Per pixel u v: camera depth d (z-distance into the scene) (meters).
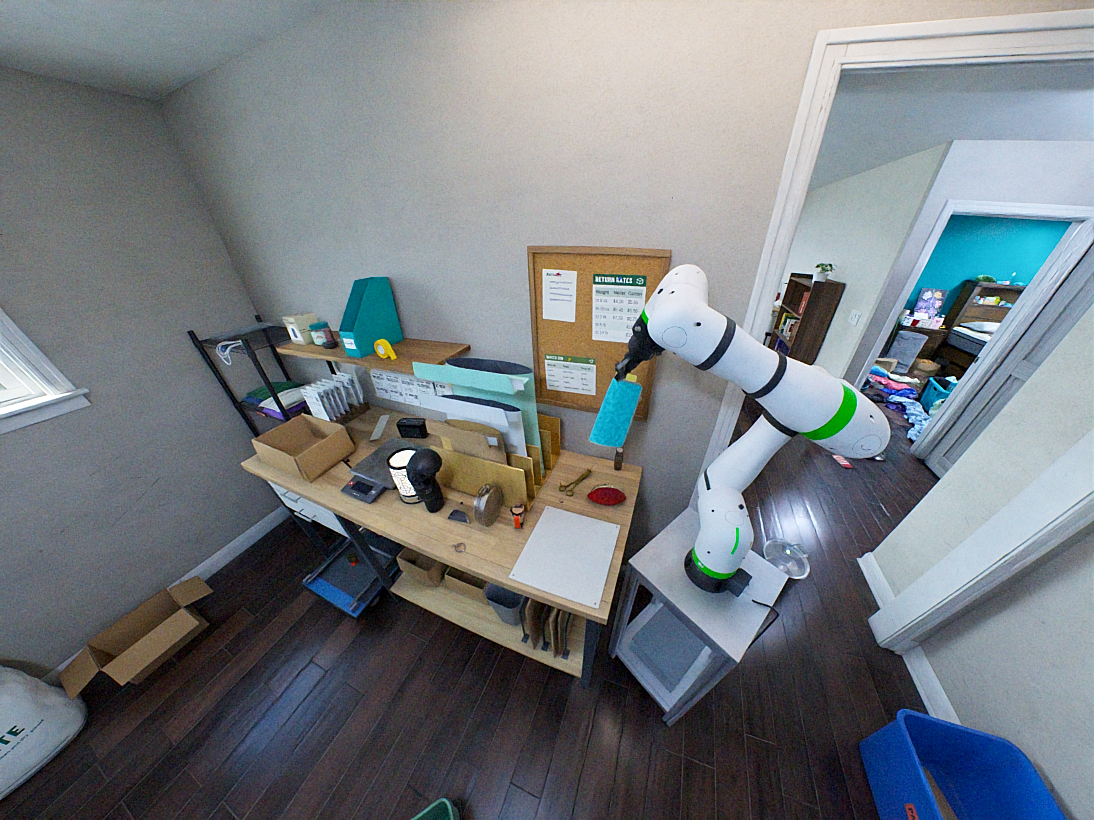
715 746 1.074
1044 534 0.821
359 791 0.957
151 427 1.325
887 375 4.256
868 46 0.499
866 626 1.416
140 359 1.254
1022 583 0.924
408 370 1.036
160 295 1.279
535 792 0.976
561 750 1.076
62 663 1.126
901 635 1.245
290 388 1.670
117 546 1.259
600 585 0.814
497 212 0.930
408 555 1.546
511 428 0.961
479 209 0.943
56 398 1.028
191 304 1.390
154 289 1.256
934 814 0.712
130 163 1.106
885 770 0.901
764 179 0.673
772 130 0.621
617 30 0.615
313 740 1.065
